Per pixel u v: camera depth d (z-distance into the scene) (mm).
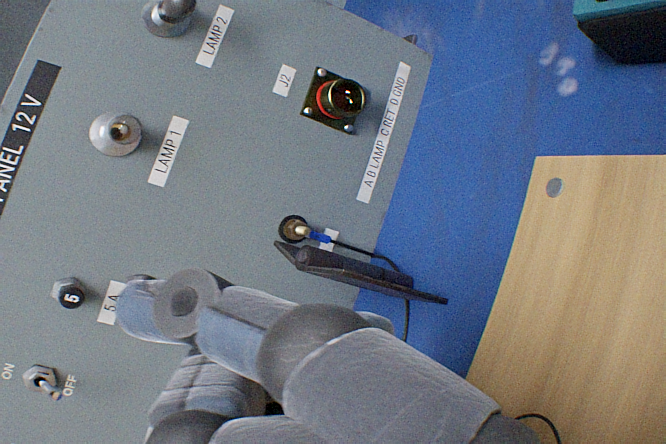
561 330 184
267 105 306
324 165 320
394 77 333
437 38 344
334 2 493
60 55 267
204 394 112
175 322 123
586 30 193
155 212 289
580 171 198
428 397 83
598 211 185
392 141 335
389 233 328
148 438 102
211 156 297
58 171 272
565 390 172
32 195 268
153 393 296
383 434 80
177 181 292
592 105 220
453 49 326
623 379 153
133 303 133
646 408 142
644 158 172
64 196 273
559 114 237
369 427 82
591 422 158
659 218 160
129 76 280
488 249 255
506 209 253
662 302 150
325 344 100
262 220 310
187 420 103
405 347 97
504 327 209
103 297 283
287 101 310
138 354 291
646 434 139
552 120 241
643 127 192
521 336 200
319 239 315
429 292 281
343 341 97
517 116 263
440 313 269
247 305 115
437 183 304
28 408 273
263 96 305
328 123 317
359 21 322
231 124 300
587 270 182
